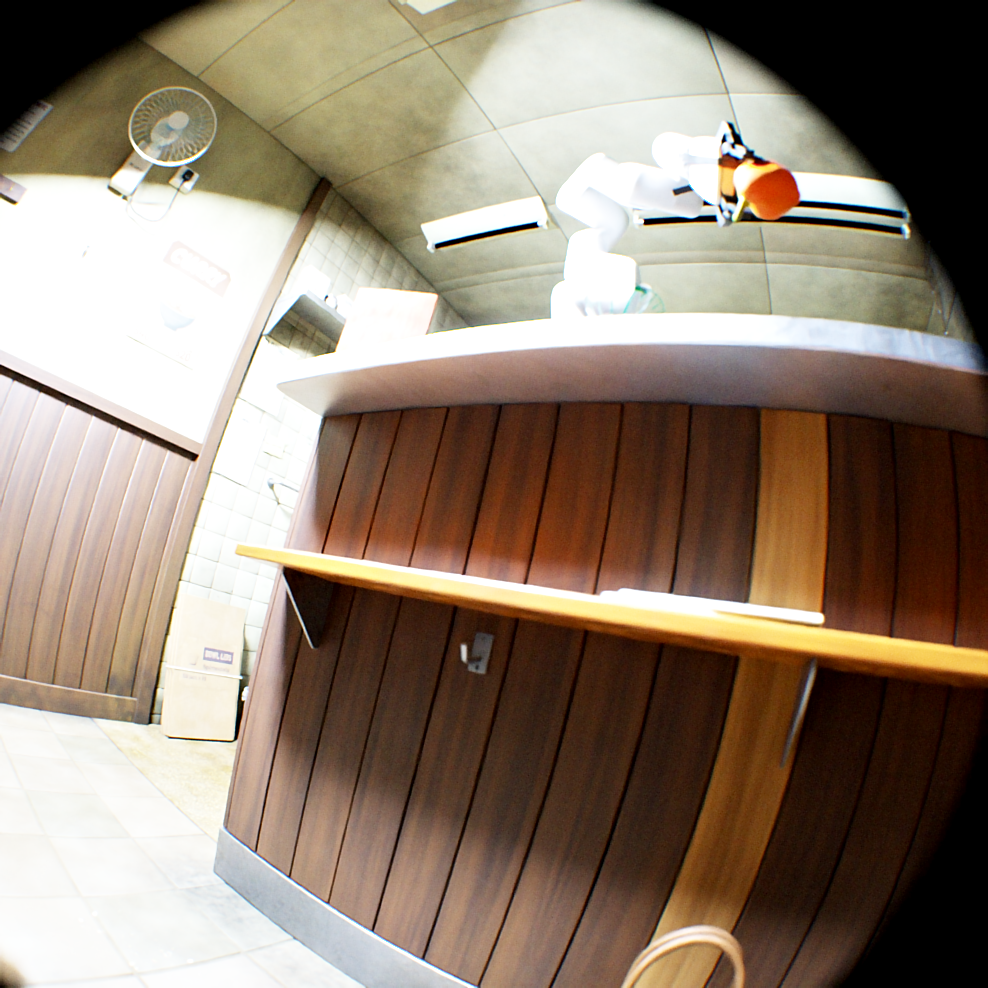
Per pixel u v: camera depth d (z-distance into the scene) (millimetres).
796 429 514
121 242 1354
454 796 652
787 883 392
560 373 638
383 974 620
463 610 718
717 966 400
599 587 619
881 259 1298
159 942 575
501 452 747
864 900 326
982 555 336
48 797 858
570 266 940
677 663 544
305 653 864
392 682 751
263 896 783
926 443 402
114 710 1570
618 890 501
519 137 1544
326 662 833
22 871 567
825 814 394
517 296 2628
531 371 654
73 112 1006
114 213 1296
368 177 1938
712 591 540
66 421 1352
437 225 2183
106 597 1544
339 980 632
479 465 762
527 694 637
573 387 663
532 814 589
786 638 380
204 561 1854
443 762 675
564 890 535
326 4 992
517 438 738
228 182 1618
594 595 627
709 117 1133
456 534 754
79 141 1079
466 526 748
